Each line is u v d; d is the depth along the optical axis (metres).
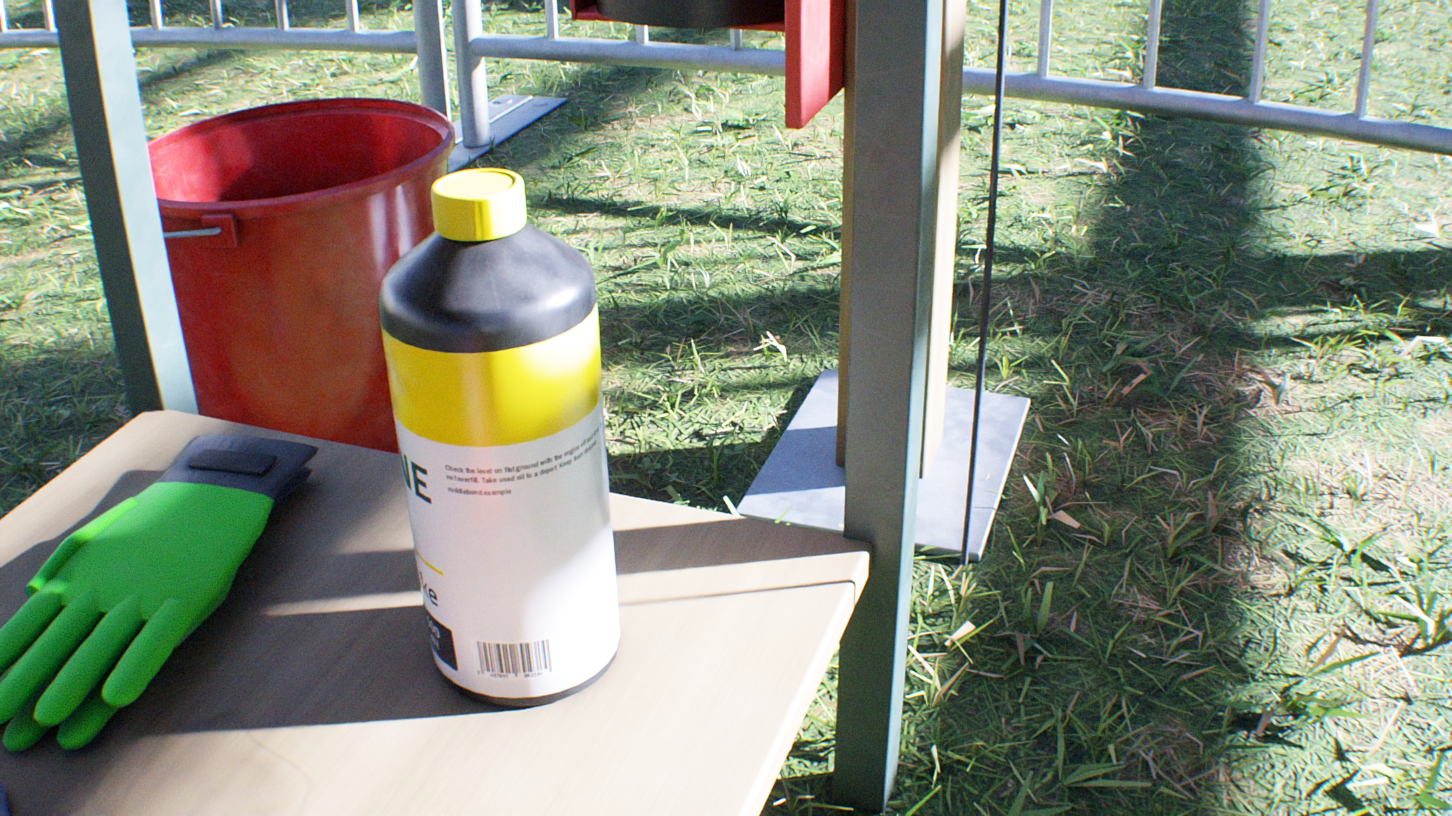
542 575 0.519
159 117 1.991
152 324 0.753
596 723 0.540
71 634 0.552
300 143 1.115
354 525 0.667
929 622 0.885
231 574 0.600
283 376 0.965
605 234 1.497
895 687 0.694
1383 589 0.897
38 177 1.761
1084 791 0.742
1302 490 0.988
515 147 1.780
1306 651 0.825
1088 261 1.420
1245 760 0.734
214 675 0.562
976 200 1.583
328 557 0.643
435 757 0.521
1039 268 1.367
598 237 1.489
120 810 0.486
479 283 0.470
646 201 1.588
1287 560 0.934
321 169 1.127
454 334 0.467
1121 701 0.809
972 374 1.194
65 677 0.524
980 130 1.827
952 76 0.902
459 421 0.483
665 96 1.929
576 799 0.502
